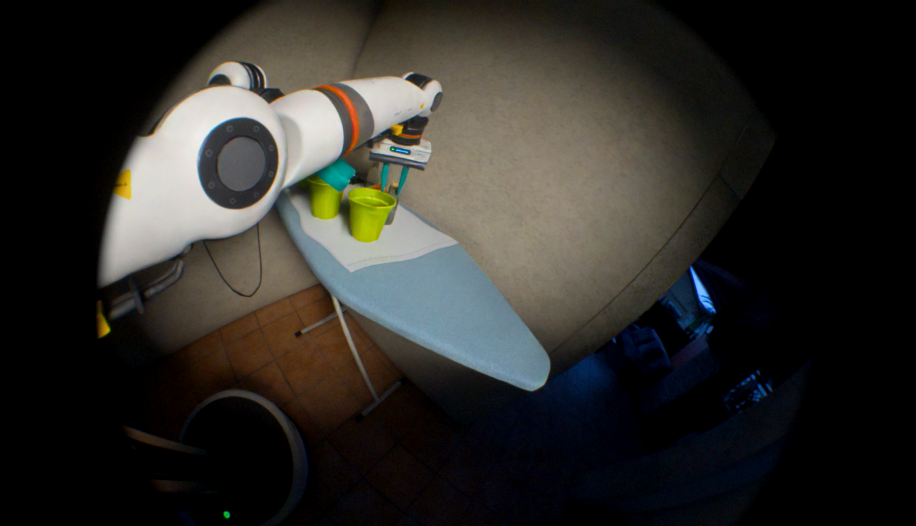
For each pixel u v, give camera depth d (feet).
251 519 0.598
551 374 1.791
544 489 2.739
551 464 3.199
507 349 1.039
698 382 3.885
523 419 3.826
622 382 6.536
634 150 0.780
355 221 1.026
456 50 0.941
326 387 2.704
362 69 1.403
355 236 1.106
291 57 0.789
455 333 0.967
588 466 3.362
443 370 2.760
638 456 3.977
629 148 0.792
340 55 1.160
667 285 0.964
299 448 1.448
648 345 7.310
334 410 2.524
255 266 2.375
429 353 2.772
